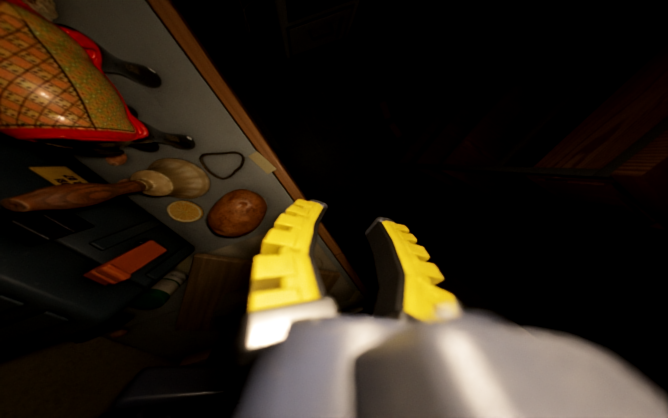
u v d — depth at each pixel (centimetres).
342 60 88.3
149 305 27.7
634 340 80.6
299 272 5.1
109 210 22.0
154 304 27.7
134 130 16.0
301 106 95.1
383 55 79.3
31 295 14.2
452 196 142.3
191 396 19.6
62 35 11.7
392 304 5.4
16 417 27.3
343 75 91.4
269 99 91.3
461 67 88.3
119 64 15.8
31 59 10.4
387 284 6.9
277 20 61.0
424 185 132.8
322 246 35.7
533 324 87.9
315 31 70.6
